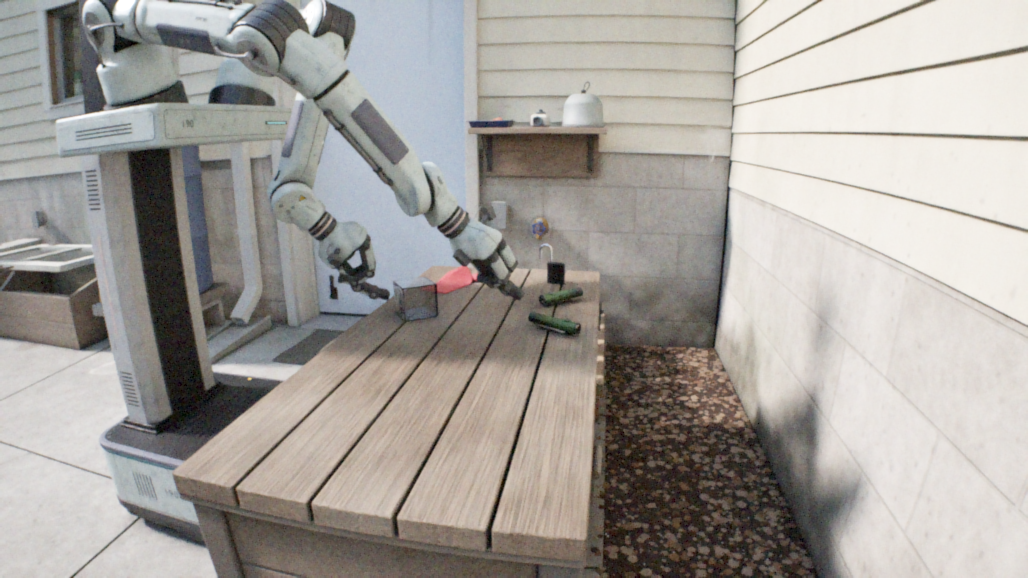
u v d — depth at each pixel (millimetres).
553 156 2350
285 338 2604
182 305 1319
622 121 2274
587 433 737
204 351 1411
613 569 1168
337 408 802
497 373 931
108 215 1077
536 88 2297
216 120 1017
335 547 612
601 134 2308
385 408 820
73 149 913
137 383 1187
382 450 694
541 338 1092
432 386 881
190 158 2310
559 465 663
